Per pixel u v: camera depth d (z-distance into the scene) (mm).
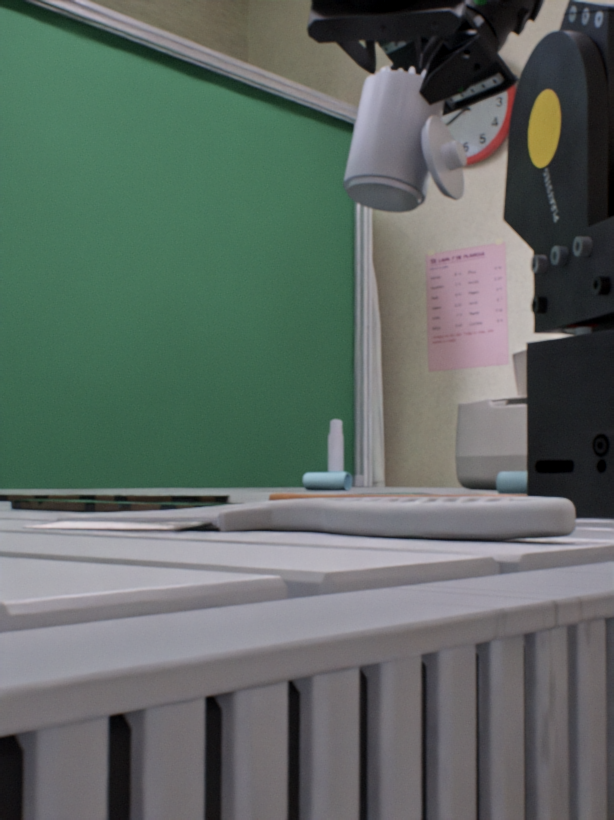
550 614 172
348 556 222
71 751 107
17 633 135
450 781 153
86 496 675
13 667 111
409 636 145
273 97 1739
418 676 148
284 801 128
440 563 210
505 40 1062
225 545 257
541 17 2759
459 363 2853
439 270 2899
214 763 125
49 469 1408
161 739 115
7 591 152
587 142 447
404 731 146
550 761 173
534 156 491
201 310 1611
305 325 1778
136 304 1522
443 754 153
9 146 1379
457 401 2852
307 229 1789
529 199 496
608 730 193
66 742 106
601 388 439
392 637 143
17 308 1381
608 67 452
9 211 1376
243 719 125
